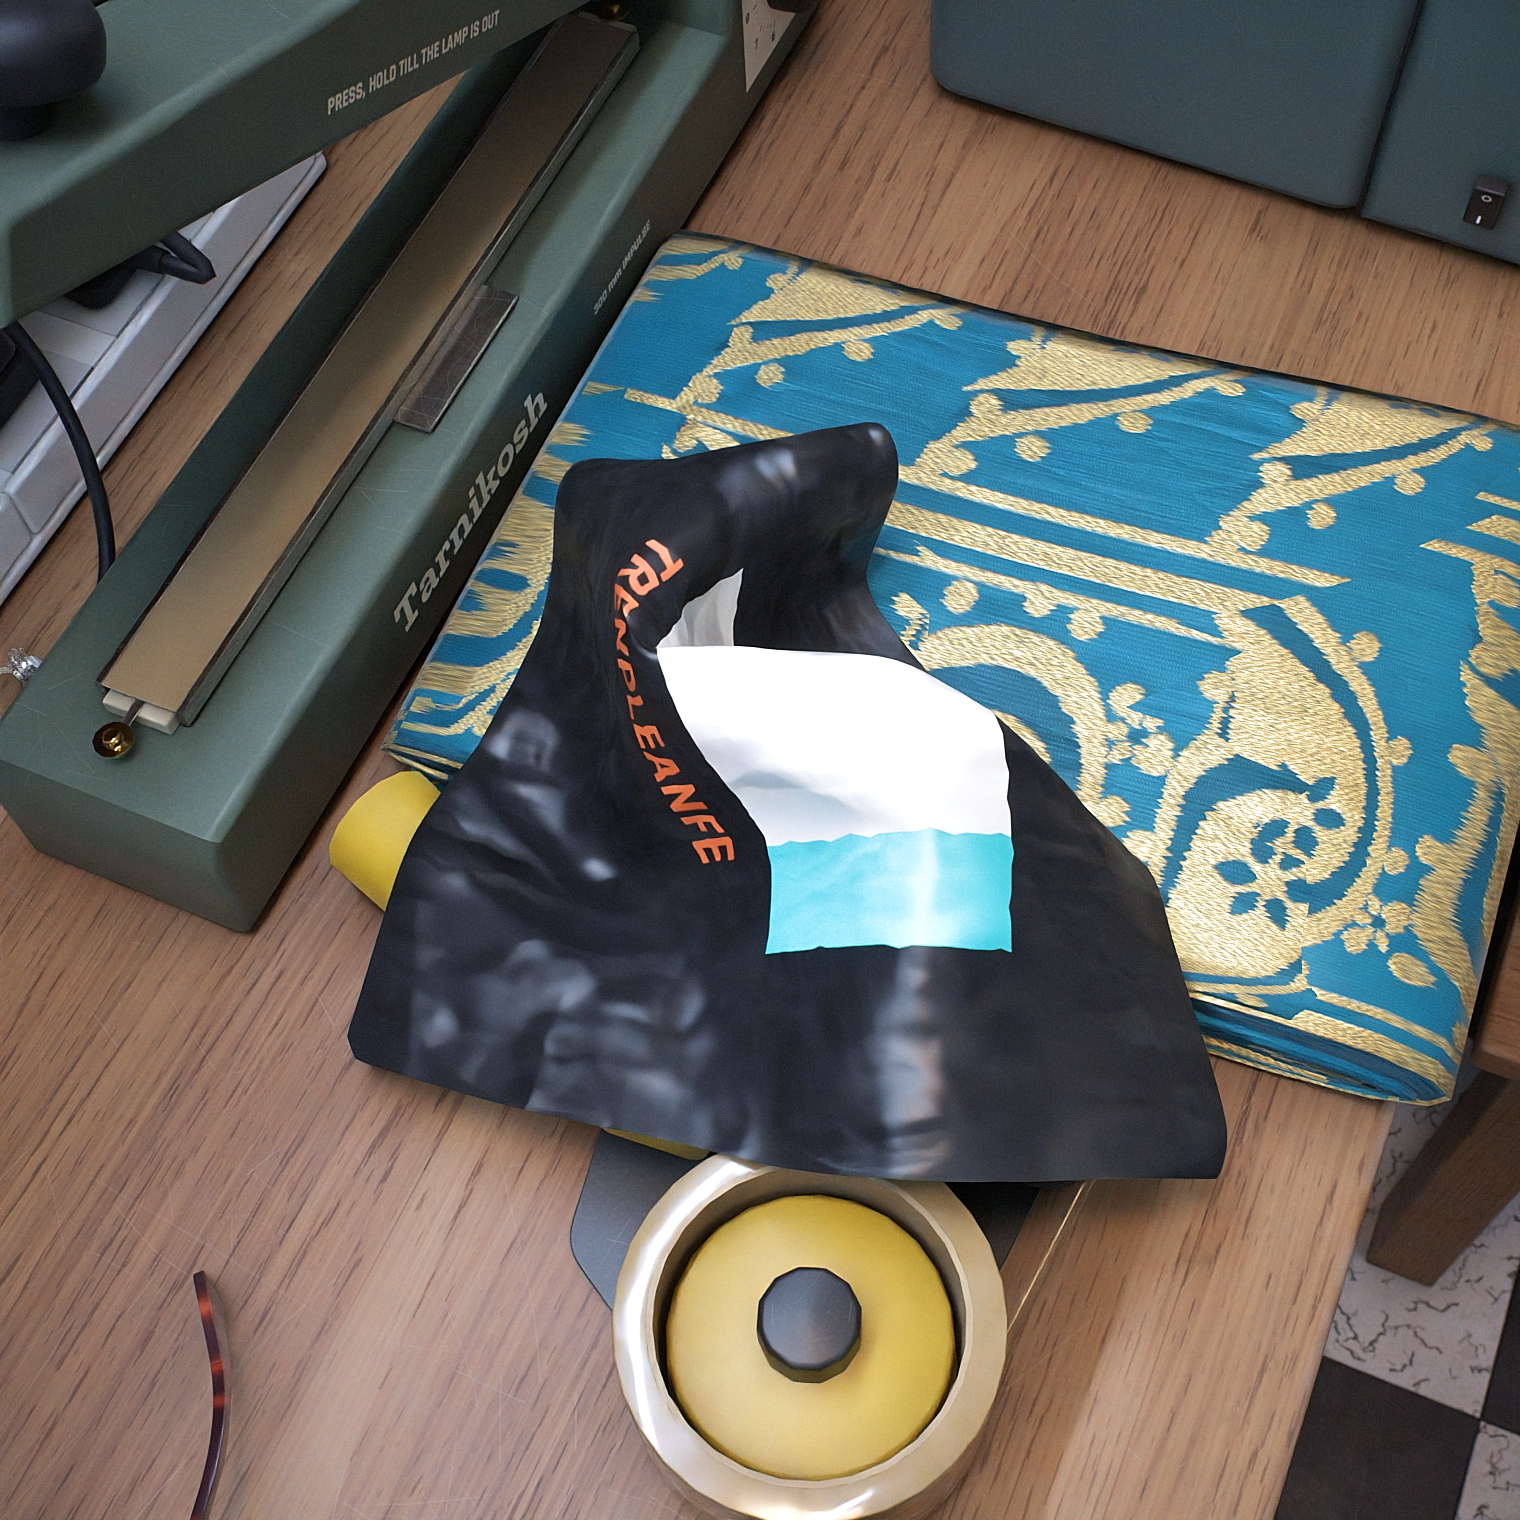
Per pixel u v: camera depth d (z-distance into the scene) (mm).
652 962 560
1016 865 520
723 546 560
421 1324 554
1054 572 633
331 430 628
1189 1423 536
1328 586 622
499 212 672
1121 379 675
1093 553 636
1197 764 594
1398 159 710
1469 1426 1283
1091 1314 551
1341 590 621
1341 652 609
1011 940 514
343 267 673
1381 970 558
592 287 685
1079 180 761
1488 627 614
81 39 430
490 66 719
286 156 513
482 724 619
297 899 620
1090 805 591
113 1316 557
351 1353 551
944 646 622
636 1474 533
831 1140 504
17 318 438
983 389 675
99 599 609
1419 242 741
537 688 620
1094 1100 517
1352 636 612
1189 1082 533
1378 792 585
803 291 701
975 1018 505
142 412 711
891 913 510
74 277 450
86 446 644
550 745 610
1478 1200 1183
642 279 713
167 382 723
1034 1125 508
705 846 562
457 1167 576
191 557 605
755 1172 515
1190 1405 538
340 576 611
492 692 624
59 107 457
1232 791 588
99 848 597
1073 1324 550
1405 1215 1244
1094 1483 529
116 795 575
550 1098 538
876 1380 501
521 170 681
